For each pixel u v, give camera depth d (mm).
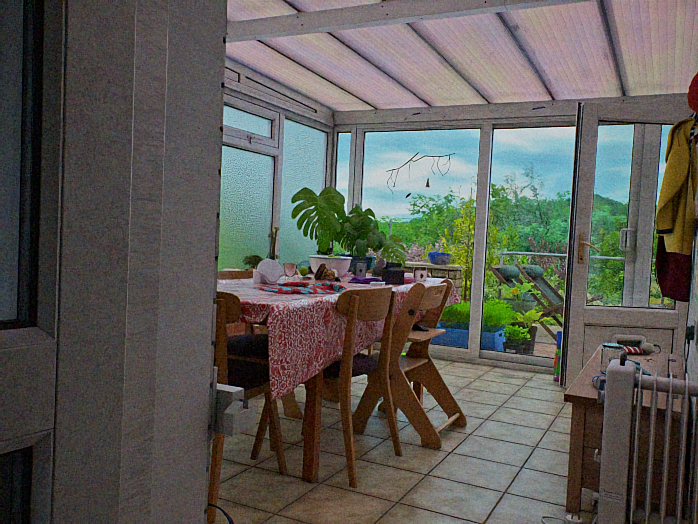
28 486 726
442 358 5353
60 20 708
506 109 5066
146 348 915
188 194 1040
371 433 3253
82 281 748
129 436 897
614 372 2071
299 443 3045
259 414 3493
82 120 734
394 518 2289
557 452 3108
